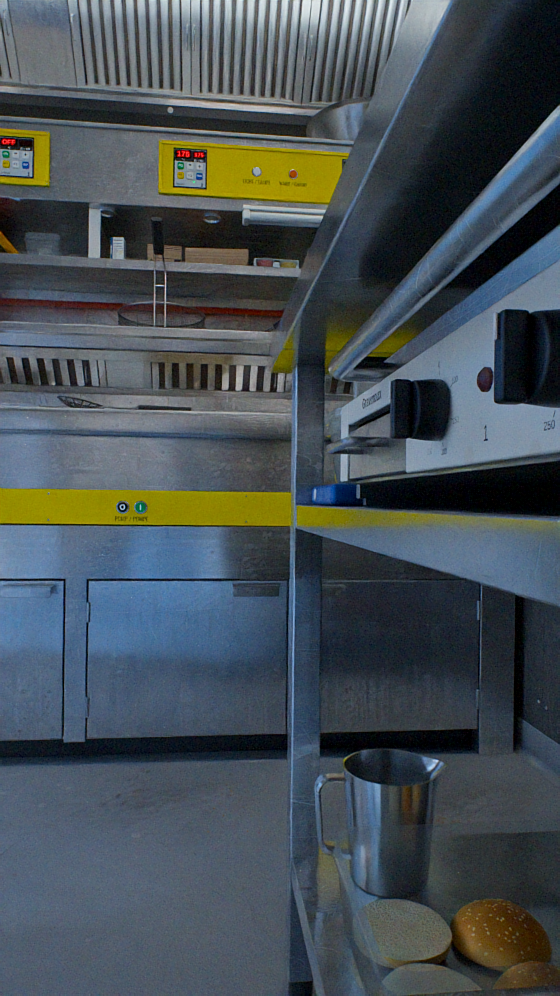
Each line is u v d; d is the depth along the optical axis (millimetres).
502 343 241
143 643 1694
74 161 2104
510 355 240
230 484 1728
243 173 2157
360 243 472
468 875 850
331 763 1716
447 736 1853
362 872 764
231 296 2497
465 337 349
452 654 1782
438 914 731
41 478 1677
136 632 1692
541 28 257
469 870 861
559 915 769
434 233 452
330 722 1747
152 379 2202
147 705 1696
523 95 299
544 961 681
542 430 268
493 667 1790
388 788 787
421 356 421
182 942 1014
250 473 1734
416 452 428
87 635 1693
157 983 927
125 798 1500
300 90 2576
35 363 2132
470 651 1787
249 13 2390
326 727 1746
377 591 1759
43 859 1242
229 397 2266
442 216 426
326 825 1387
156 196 2132
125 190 2121
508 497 690
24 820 1392
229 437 1713
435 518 348
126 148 2121
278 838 1331
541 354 234
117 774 1631
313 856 890
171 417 1640
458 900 796
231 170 2153
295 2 2375
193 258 2245
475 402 335
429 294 300
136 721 1693
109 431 1625
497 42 265
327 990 646
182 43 2441
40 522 1665
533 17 251
